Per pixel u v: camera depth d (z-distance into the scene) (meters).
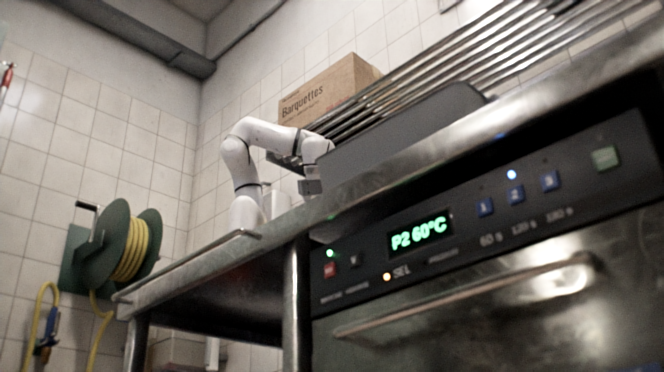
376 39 2.275
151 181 2.771
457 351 0.802
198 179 2.911
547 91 0.793
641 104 0.836
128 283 2.291
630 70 0.723
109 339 2.346
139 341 1.432
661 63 0.714
